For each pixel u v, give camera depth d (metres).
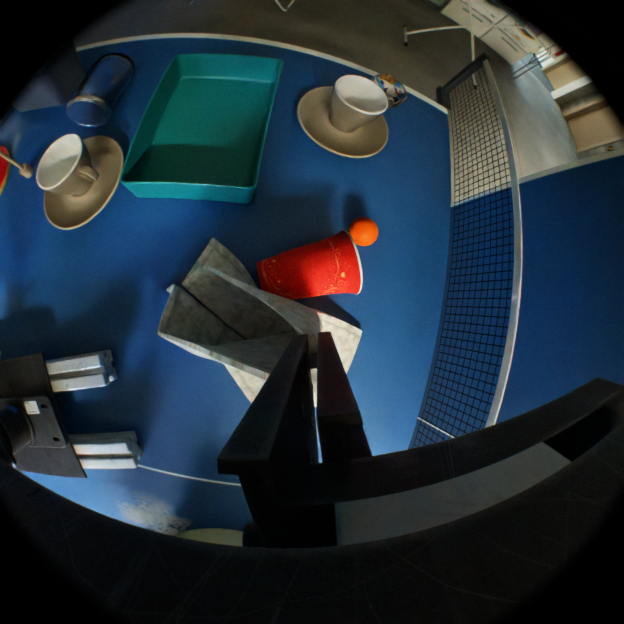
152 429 0.312
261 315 0.326
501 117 0.284
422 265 0.405
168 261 0.313
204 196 0.303
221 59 0.265
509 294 0.584
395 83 0.347
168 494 0.316
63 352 0.273
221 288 0.298
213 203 0.325
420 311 0.406
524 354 0.510
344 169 0.368
